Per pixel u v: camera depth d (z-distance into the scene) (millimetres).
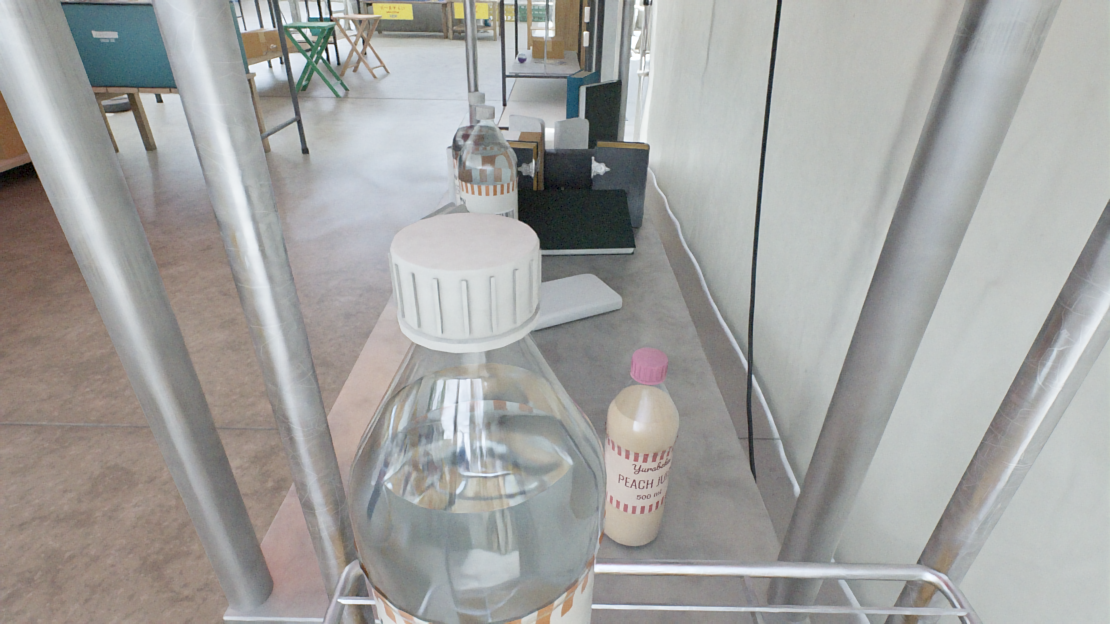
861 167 789
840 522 436
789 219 1017
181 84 180
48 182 307
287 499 608
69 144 300
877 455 712
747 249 1219
